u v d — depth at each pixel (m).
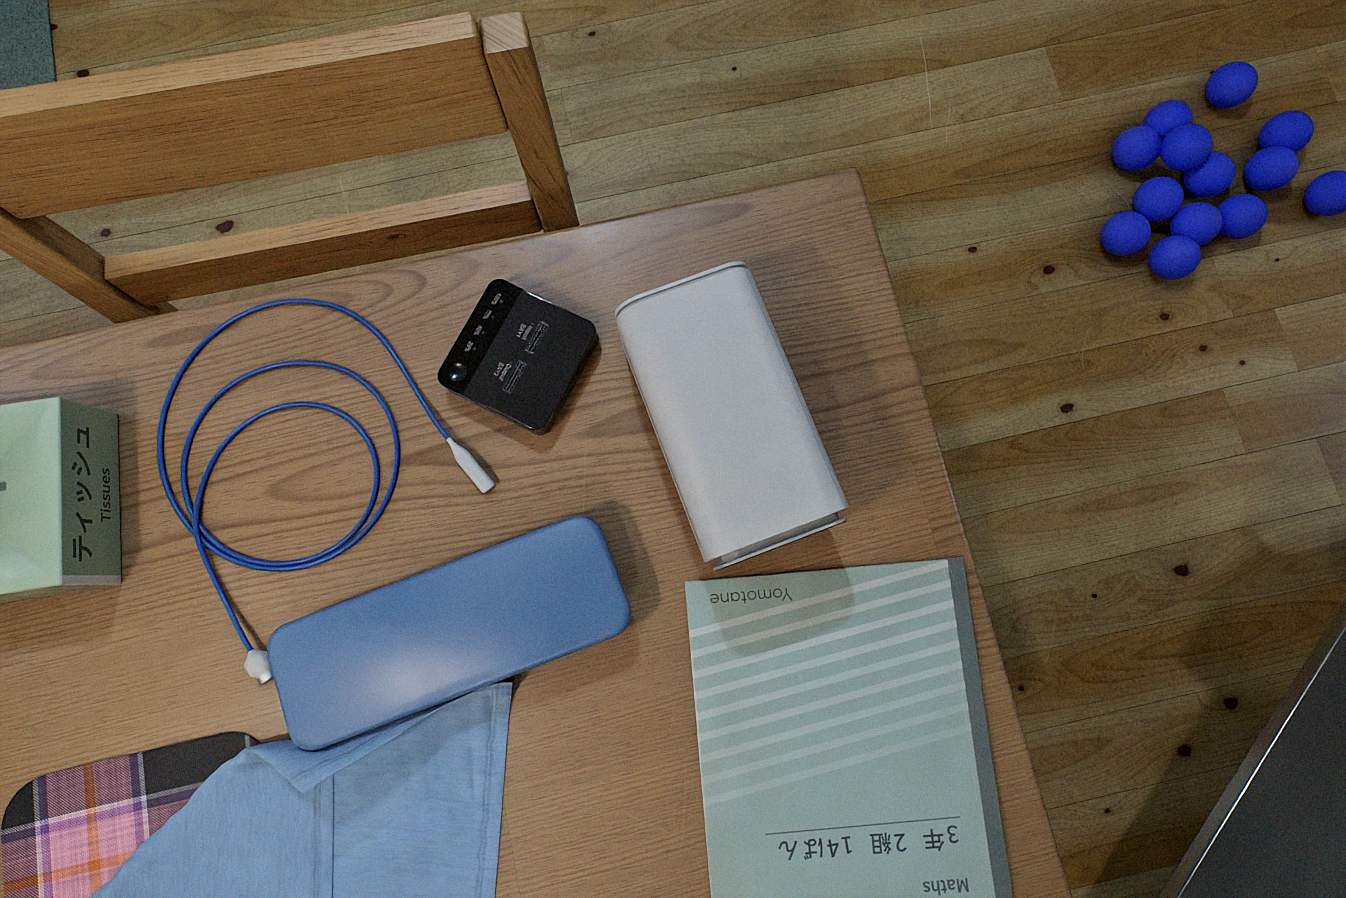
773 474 0.422
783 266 0.535
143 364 0.525
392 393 0.520
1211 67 1.339
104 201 0.549
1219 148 1.311
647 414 0.517
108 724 0.483
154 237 1.293
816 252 0.537
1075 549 1.189
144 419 0.518
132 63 1.353
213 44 1.359
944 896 0.458
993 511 1.201
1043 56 1.345
